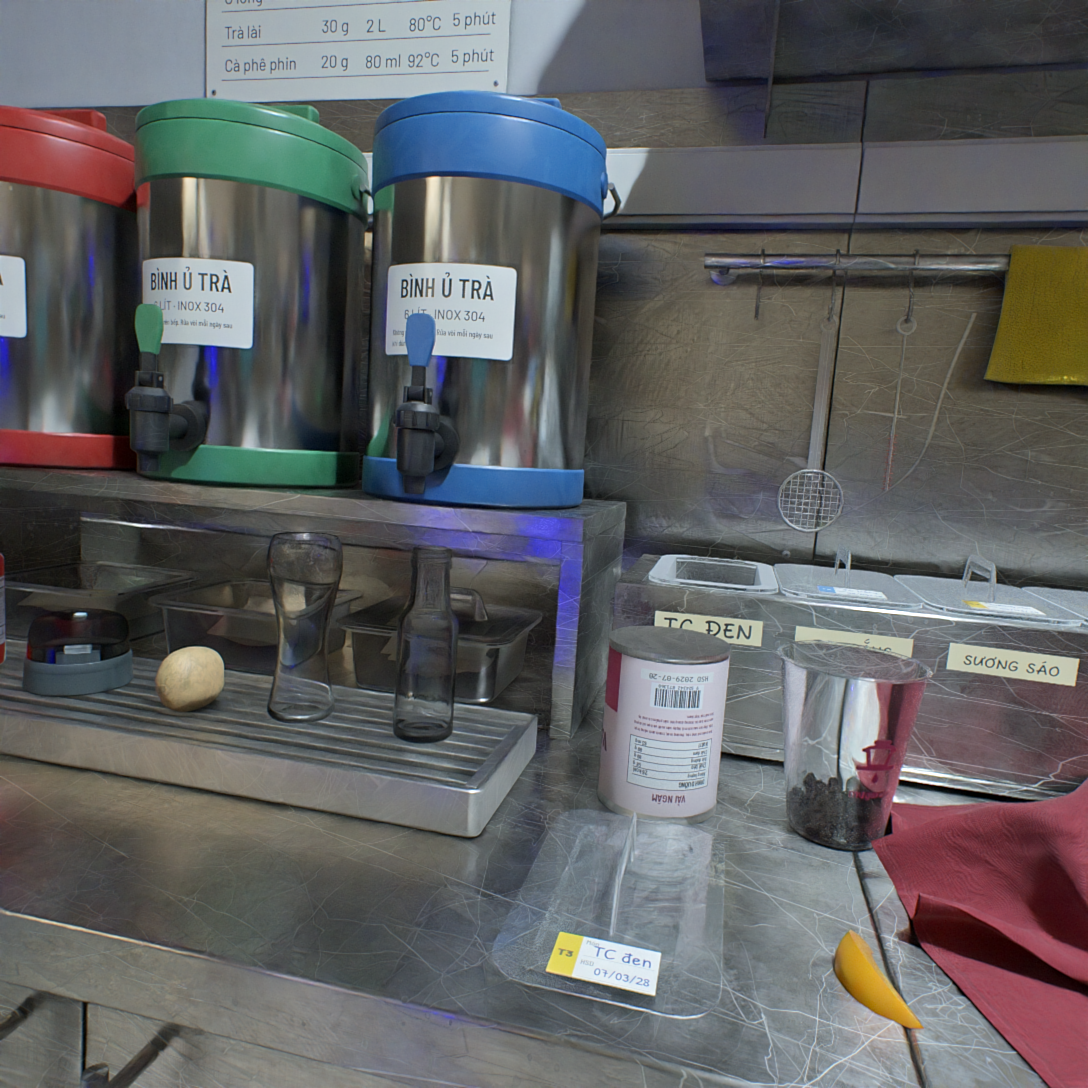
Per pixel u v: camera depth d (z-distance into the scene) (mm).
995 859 435
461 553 993
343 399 766
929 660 595
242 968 362
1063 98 794
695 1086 317
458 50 927
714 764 533
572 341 677
